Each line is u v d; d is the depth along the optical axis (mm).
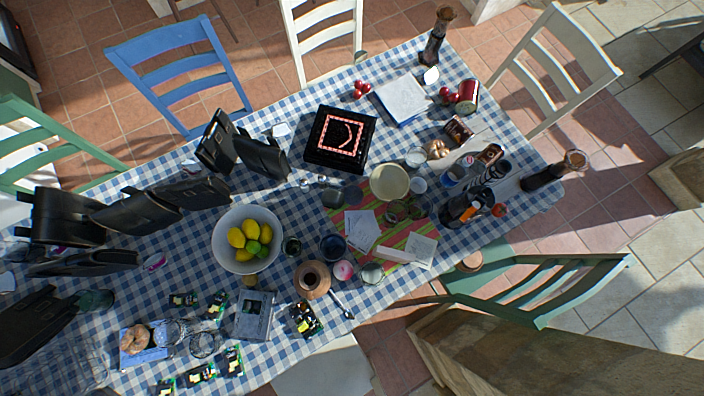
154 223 942
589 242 1811
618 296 1727
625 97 2105
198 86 1254
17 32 1983
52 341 917
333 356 1192
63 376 888
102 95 2015
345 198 1034
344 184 1079
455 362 1007
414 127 1149
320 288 894
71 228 875
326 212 1046
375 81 1203
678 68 2185
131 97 2016
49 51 2102
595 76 1061
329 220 1041
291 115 1151
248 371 905
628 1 2352
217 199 977
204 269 986
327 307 961
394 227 1037
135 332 871
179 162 1086
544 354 761
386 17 2255
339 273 924
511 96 2087
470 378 928
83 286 963
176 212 958
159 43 1041
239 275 983
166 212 923
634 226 1844
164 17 2207
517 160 1120
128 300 954
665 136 2025
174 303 929
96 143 1918
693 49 1880
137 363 872
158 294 961
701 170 1695
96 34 2152
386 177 1068
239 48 2148
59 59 2087
